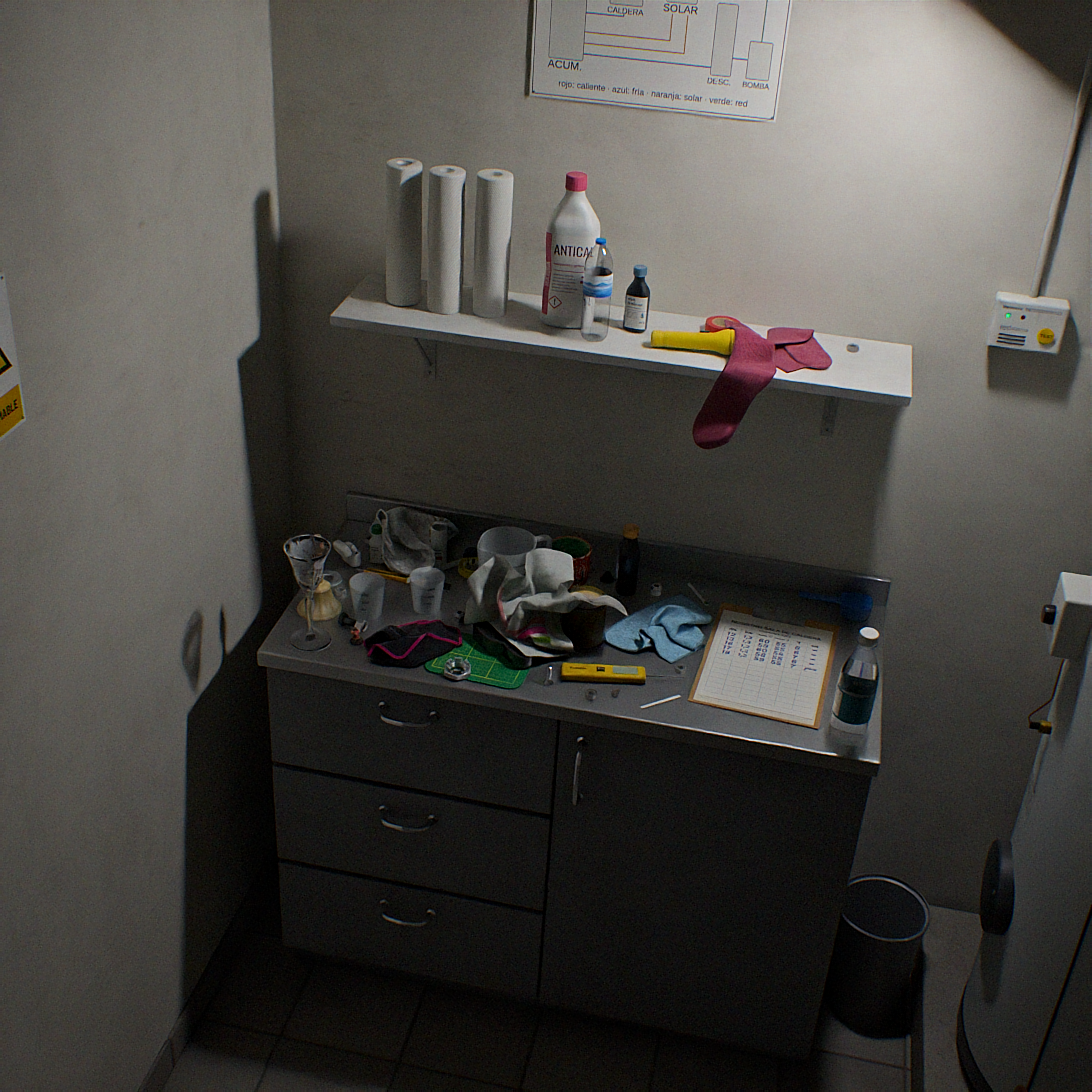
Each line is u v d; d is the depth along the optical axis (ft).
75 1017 7.776
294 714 8.703
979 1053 8.776
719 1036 9.316
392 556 9.167
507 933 9.260
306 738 8.781
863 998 9.748
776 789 8.194
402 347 9.052
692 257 8.346
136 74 6.769
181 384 7.815
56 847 7.233
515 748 8.460
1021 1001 8.262
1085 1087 8.014
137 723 7.958
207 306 7.987
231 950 10.059
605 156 8.157
